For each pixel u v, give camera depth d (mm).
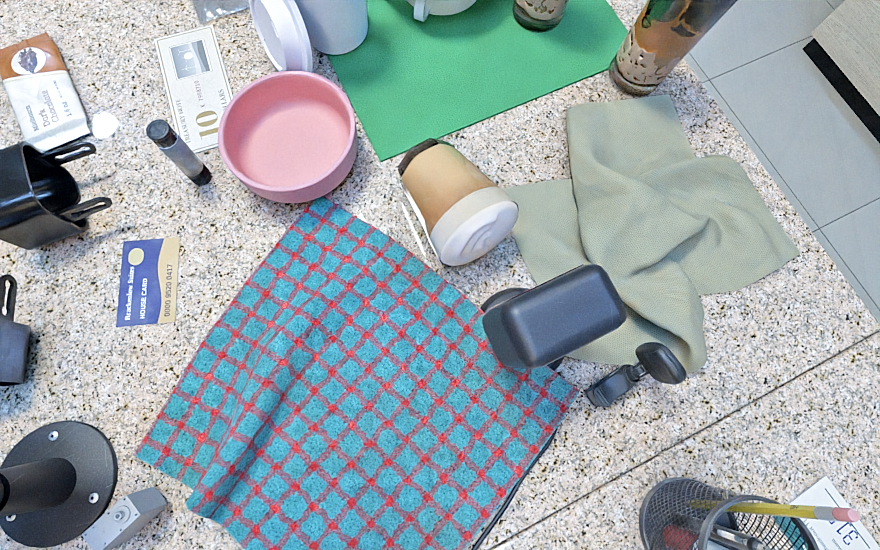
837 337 463
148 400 427
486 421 427
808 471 427
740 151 518
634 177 500
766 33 1693
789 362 455
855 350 460
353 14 484
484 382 435
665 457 427
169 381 432
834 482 425
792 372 452
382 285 458
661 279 453
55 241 455
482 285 467
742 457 429
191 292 456
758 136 1573
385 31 545
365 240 471
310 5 456
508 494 414
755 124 1586
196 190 486
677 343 452
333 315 442
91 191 482
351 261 461
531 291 325
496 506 407
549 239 476
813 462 430
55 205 473
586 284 321
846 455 432
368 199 489
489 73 534
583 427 432
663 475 423
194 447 413
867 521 417
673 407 439
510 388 430
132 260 462
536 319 314
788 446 433
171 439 415
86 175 486
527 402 428
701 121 527
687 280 451
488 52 542
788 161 1549
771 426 437
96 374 432
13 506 345
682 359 447
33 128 488
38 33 533
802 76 1646
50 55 513
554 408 425
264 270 460
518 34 550
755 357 455
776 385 448
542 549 403
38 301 449
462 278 468
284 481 408
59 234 445
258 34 505
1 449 412
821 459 431
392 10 554
